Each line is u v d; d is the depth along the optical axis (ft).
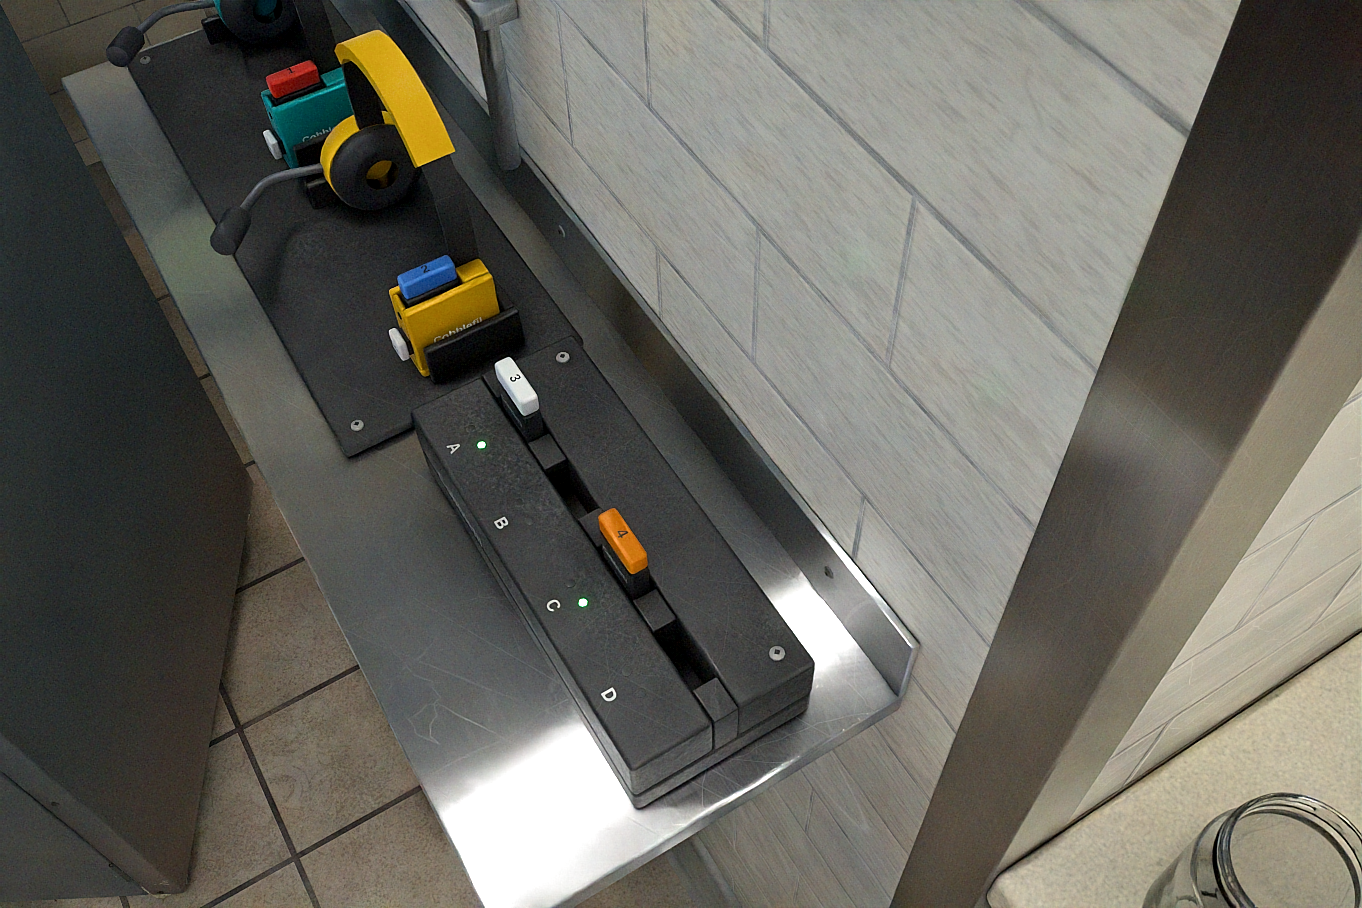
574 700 2.257
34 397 4.182
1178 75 1.099
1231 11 1.021
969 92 1.364
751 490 2.502
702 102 1.954
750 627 2.185
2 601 3.919
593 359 2.774
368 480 2.610
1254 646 2.118
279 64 3.329
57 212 4.409
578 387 2.489
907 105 1.477
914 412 1.802
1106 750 2.040
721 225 2.101
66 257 4.459
